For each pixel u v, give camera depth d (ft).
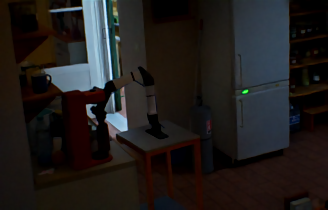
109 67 21.705
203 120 15.720
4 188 8.965
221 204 14.244
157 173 16.391
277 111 16.496
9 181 8.977
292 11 17.757
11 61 8.566
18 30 9.130
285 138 16.871
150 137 11.416
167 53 16.942
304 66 18.156
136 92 17.958
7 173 8.933
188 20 17.015
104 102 11.085
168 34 16.813
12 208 9.102
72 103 9.348
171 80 17.214
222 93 16.367
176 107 17.511
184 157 16.979
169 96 17.308
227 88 16.044
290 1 18.594
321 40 19.547
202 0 16.508
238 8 15.081
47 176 9.476
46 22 10.642
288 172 15.887
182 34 17.029
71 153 9.621
